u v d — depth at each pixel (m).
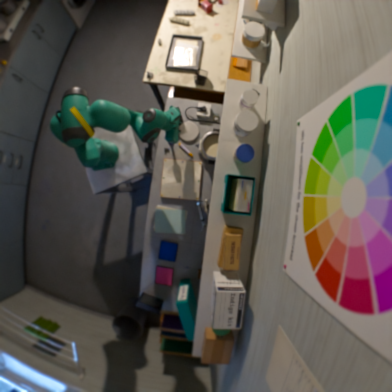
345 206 0.333
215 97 2.190
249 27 1.020
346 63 0.384
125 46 2.423
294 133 0.627
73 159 2.097
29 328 0.862
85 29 2.411
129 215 2.071
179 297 0.968
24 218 1.829
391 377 0.120
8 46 1.343
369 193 0.280
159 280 1.182
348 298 0.260
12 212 1.584
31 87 1.750
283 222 0.599
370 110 0.302
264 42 1.139
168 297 1.176
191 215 1.301
